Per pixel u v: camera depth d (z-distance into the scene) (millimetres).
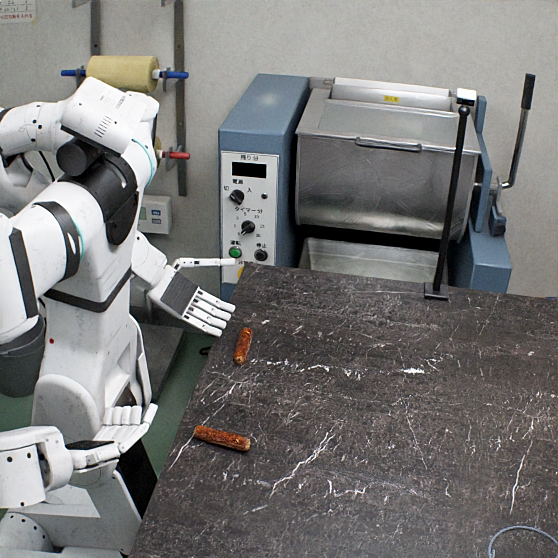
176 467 1225
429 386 1432
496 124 2192
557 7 1935
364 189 1896
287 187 1926
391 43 2103
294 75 2213
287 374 1453
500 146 2232
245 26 2142
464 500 1175
